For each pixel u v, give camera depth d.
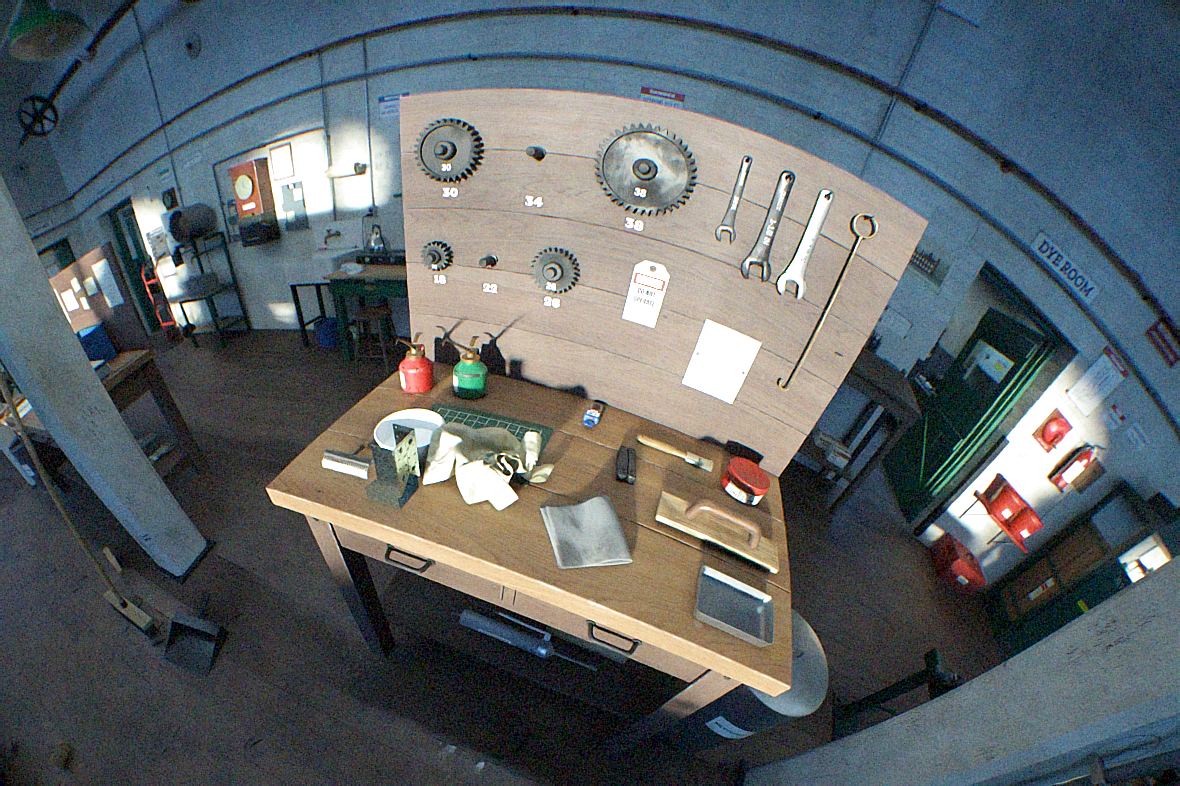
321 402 2.380
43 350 0.588
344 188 1.800
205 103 0.952
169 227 1.873
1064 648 0.231
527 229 0.604
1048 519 1.103
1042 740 0.246
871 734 0.752
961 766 0.428
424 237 0.679
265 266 2.541
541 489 0.745
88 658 1.419
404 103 0.371
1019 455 1.071
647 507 0.740
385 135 1.382
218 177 1.654
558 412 0.887
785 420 0.717
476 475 0.681
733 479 0.753
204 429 2.276
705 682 0.739
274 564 1.707
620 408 0.913
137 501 1.249
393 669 1.492
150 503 1.317
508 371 0.949
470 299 0.800
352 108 1.180
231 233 2.218
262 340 3.056
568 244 0.607
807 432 0.707
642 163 0.375
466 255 0.699
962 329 2.566
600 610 0.632
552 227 0.583
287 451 2.111
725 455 0.862
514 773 1.328
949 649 1.664
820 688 0.887
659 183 0.412
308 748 1.330
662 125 0.311
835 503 2.072
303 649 1.513
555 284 0.681
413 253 0.724
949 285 0.766
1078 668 0.196
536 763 1.347
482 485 0.696
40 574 1.651
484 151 0.460
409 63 0.843
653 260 0.569
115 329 1.176
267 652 1.499
